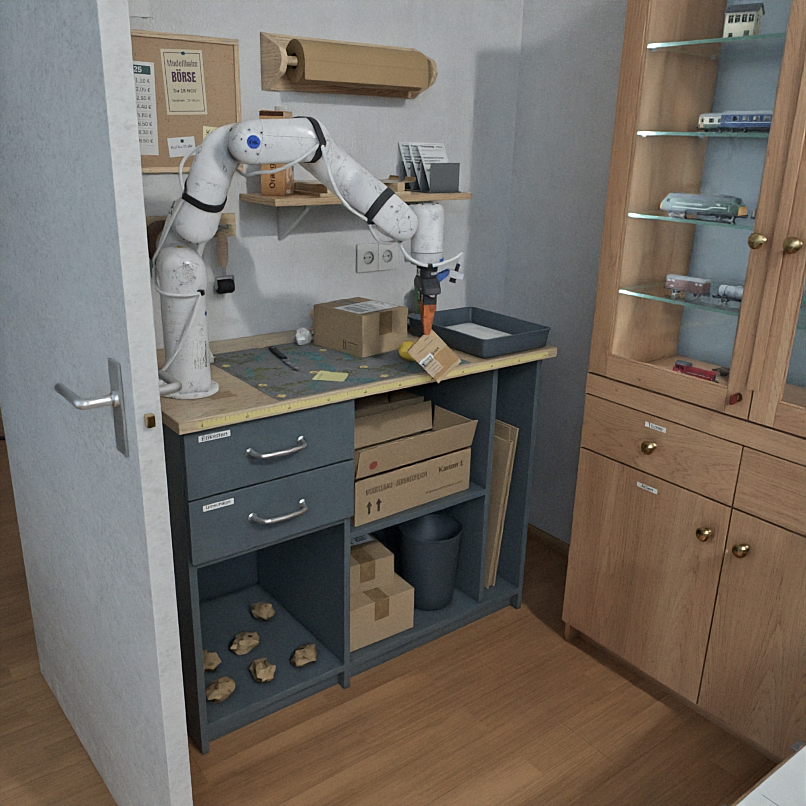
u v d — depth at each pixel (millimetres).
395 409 2220
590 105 2369
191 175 1585
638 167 1927
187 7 1890
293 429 1743
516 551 2425
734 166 2020
